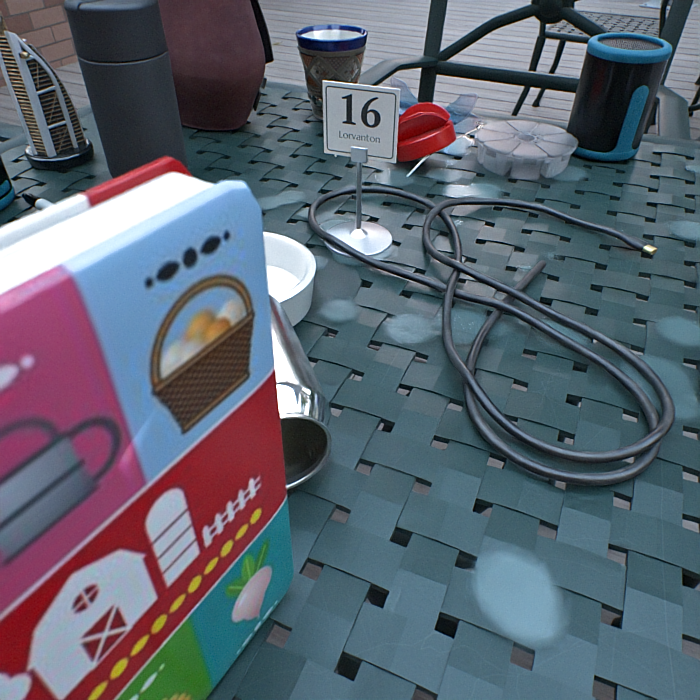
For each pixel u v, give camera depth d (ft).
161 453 0.507
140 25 1.658
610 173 2.065
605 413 1.202
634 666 0.834
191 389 0.511
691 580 2.638
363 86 1.429
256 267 0.531
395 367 1.302
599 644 0.859
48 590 0.451
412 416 1.192
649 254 1.674
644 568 0.947
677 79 10.654
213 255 0.473
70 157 2.065
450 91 10.154
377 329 1.411
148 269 0.422
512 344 1.366
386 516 1.017
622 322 1.427
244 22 2.066
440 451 1.128
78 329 0.387
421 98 4.146
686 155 2.186
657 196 1.935
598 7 15.200
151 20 1.681
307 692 0.807
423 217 1.825
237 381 0.567
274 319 1.096
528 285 1.544
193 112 2.289
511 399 1.234
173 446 0.518
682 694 0.808
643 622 0.882
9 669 0.447
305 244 1.711
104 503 0.469
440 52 3.975
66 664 0.502
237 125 2.346
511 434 1.133
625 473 1.052
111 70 1.694
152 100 1.781
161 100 1.803
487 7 15.209
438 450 1.130
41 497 0.411
